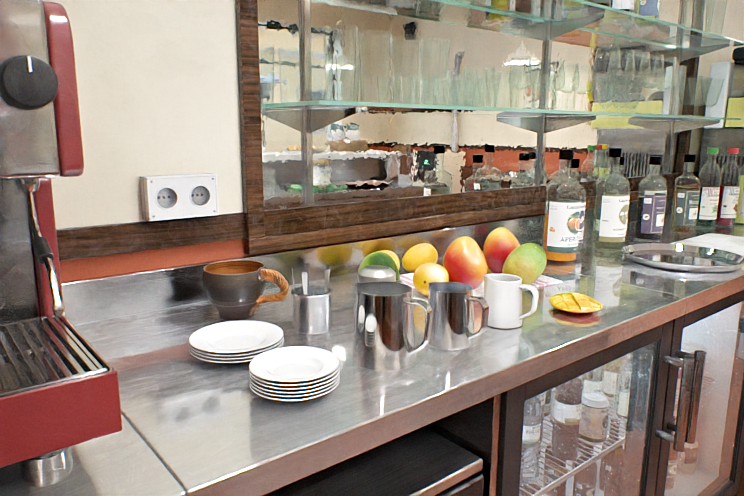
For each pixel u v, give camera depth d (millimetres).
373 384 810
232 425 696
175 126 1125
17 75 491
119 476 592
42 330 712
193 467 609
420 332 1020
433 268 1200
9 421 497
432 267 1203
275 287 1299
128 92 1062
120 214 1086
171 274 1145
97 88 1029
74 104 552
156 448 645
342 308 1157
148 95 1085
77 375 538
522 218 1829
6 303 715
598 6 1562
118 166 1071
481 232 1715
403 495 857
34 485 573
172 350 933
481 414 965
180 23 1101
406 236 1527
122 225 1078
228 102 1185
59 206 1020
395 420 737
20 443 505
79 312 1048
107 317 1080
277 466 632
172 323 1063
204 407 741
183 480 586
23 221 712
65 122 550
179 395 774
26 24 515
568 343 972
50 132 540
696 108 2518
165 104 1107
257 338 932
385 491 867
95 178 1049
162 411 730
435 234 1594
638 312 1137
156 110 1098
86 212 1049
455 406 808
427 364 880
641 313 1131
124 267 1105
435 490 889
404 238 1523
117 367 865
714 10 2482
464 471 927
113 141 1059
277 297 1066
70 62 545
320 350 825
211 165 1183
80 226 1046
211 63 1150
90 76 1019
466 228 1670
